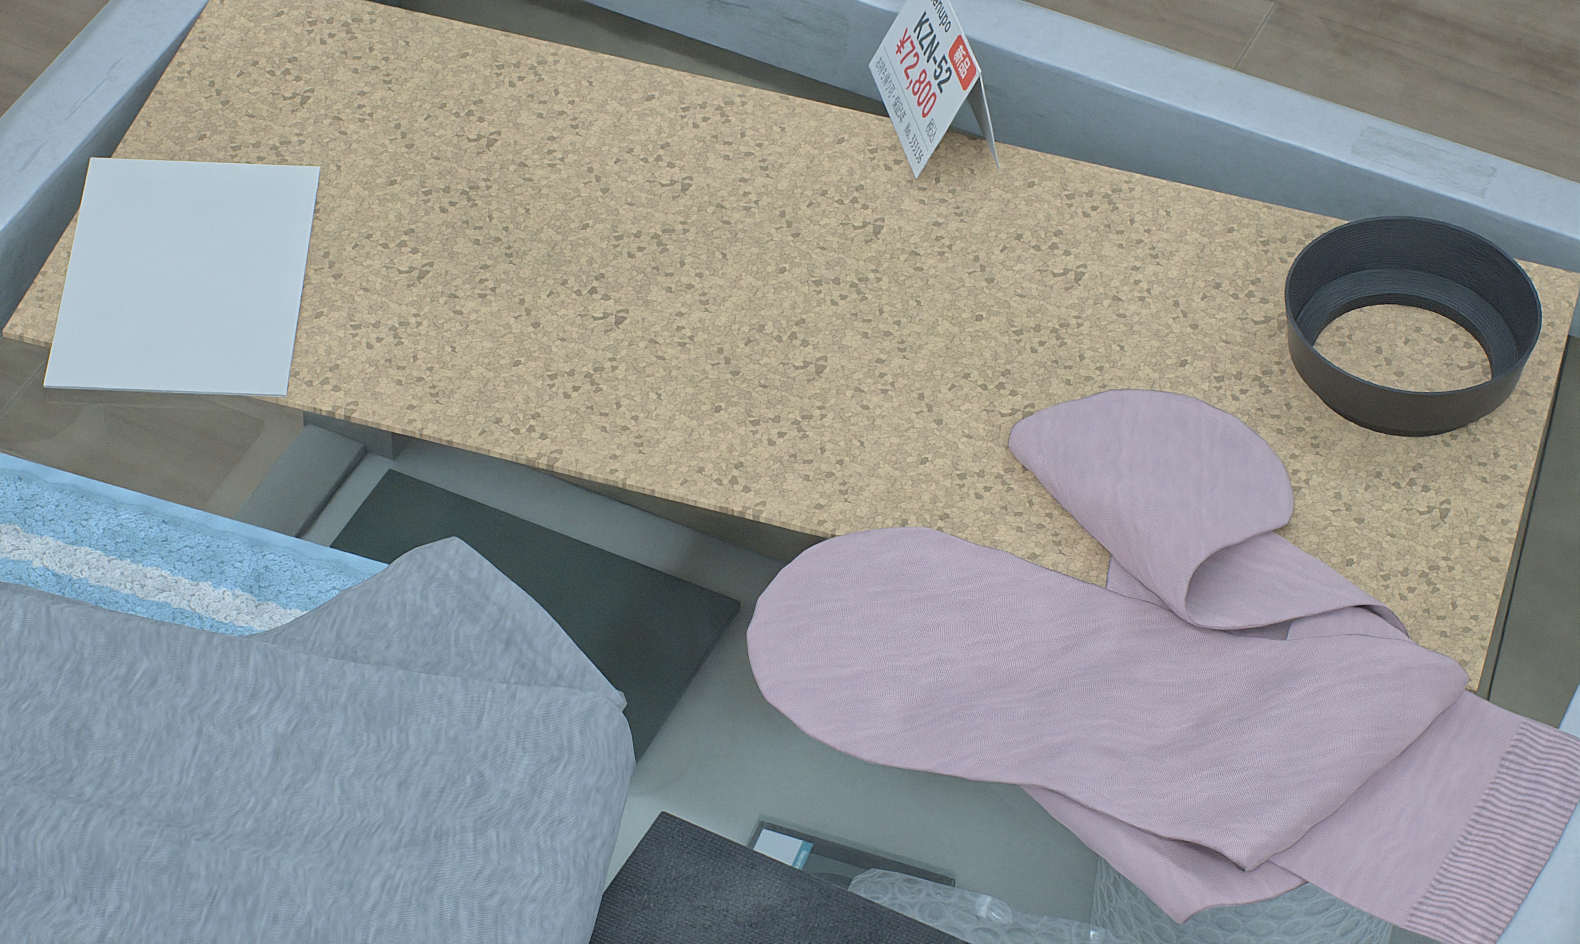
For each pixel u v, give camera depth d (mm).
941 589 1273
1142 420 1319
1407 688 1228
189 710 1216
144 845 1171
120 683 1223
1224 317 1359
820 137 1413
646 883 1193
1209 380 1339
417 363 1334
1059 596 1271
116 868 1169
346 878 1166
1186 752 1221
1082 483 1285
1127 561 1268
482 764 1196
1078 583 1274
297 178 1390
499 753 1198
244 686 1221
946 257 1375
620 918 1185
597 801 1189
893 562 1280
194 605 1259
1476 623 1271
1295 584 1262
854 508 1296
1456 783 1228
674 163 1402
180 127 1408
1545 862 1207
